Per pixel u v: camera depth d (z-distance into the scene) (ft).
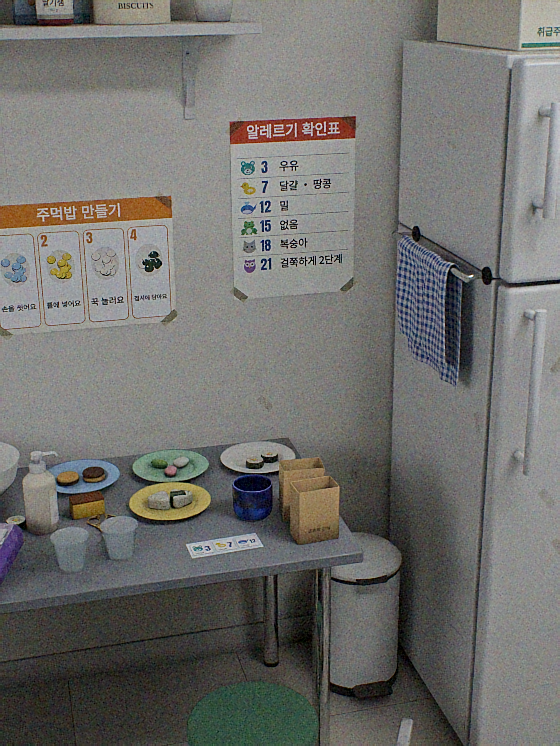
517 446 7.121
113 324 8.280
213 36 7.750
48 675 9.158
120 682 9.173
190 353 8.528
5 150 7.653
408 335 7.914
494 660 7.692
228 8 7.287
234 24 7.113
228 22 7.211
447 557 8.144
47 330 8.165
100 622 9.146
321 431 9.061
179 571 6.961
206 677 9.227
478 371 7.261
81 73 7.607
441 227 7.638
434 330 7.379
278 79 7.972
